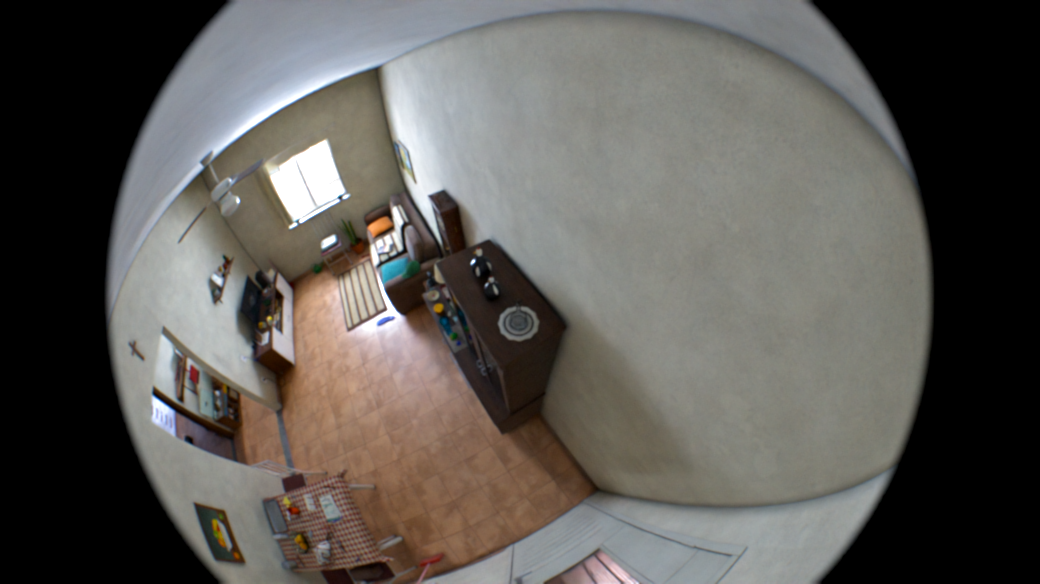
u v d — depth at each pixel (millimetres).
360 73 2162
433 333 3101
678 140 341
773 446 333
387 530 1649
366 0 116
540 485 2070
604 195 572
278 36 80
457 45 691
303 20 83
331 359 2813
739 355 402
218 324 1563
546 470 2164
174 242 824
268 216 2613
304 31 115
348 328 3103
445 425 2433
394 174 3679
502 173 944
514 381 1217
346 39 265
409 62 1189
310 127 2265
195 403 1215
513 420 2010
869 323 109
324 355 2839
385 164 3459
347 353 2883
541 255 992
